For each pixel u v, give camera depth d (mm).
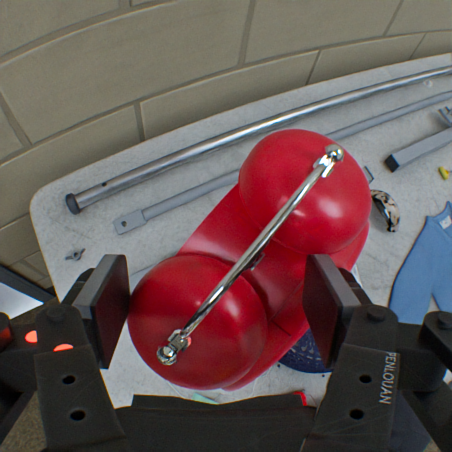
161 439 51
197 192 618
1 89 411
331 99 707
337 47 725
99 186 589
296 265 138
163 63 547
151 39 486
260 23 559
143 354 126
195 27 504
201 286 115
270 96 733
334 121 726
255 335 117
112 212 609
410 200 681
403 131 744
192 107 700
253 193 125
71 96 506
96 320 91
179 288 116
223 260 139
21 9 322
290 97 736
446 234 654
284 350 135
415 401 79
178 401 61
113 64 494
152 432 53
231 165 663
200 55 571
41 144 566
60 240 582
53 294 1229
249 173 127
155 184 635
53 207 601
